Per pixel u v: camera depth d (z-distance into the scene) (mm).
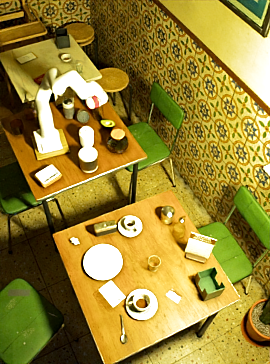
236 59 2014
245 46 1914
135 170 2422
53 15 3538
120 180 3111
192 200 3031
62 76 1953
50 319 1989
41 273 2605
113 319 1720
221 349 2366
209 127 2507
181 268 1886
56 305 2480
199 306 1776
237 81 2055
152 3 2583
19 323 1966
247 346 2384
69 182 2161
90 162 2127
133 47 3112
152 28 2711
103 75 3197
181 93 2678
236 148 2314
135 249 1935
